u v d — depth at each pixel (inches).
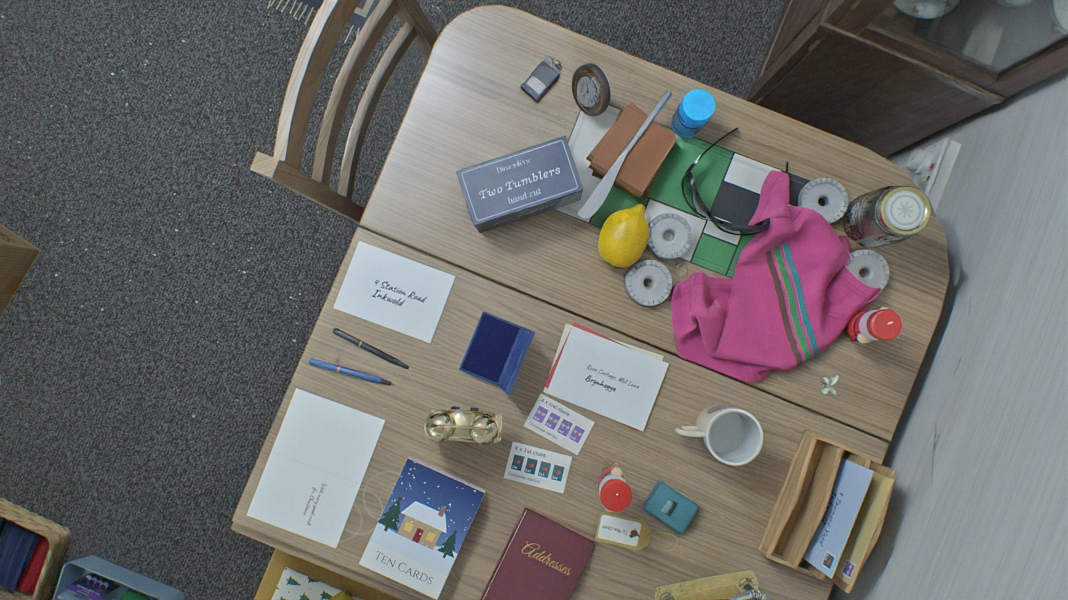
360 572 51.63
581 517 51.73
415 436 51.91
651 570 51.61
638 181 50.74
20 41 82.54
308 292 81.60
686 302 51.83
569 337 51.87
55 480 80.95
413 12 55.89
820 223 50.69
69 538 80.15
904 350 52.11
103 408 81.21
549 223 52.41
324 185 53.96
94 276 81.67
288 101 47.22
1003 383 44.65
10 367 81.36
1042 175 49.06
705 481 51.80
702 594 50.85
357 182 81.99
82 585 77.42
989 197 54.81
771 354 50.86
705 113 49.18
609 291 52.24
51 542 76.12
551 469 51.77
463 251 52.34
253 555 80.69
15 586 77.44
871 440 51.89
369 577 52.42
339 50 82.47
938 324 54.76
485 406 51.98
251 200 81.93
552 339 52.13
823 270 50.62
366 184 81.99
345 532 51.71
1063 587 33.68
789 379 52.03
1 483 80.94
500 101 52.72
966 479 44.43
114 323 81.51
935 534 45.19
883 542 50.33
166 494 80.90
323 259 81.72
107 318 81.52
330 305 52.21
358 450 51.84
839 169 52.56
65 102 82.30
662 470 51.83
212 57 82.45
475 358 51.66
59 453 81.05
